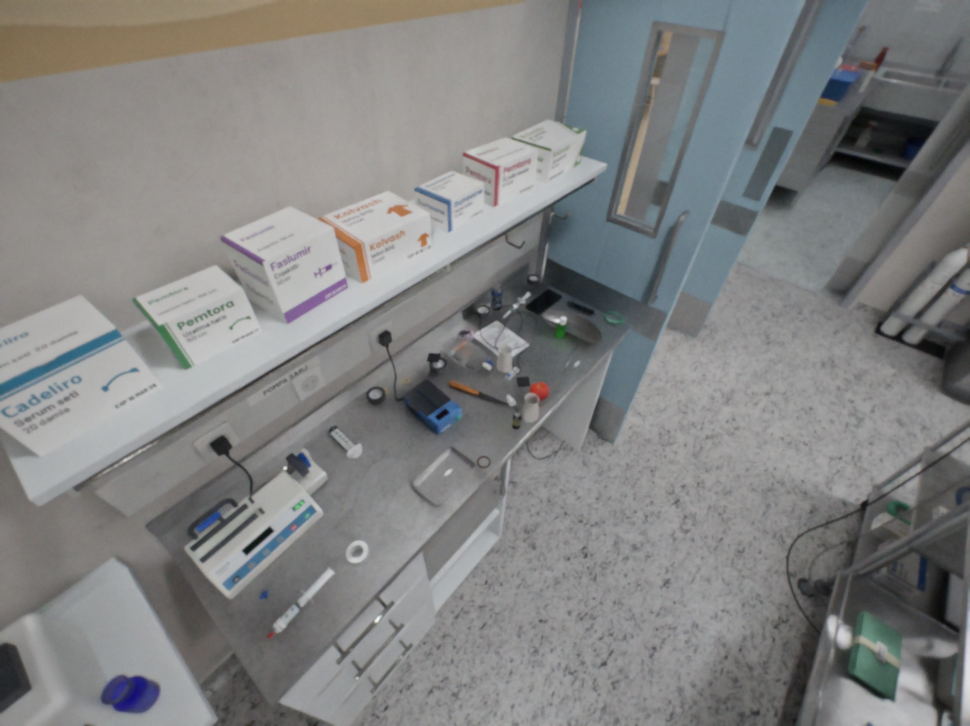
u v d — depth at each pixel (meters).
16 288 0.671
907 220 2.783
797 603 1.855
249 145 0.823
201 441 0.998
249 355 0.775
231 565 0.987
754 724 1.577
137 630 0.960
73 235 0.692
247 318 0.783
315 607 0.991
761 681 1.667
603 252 1.761
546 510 2.119
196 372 0.744
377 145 1.035
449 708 1.586
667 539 2.036
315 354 1.156
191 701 0.878
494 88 1.235
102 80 0.633
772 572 1.946
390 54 0.949
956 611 1.653
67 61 0.598
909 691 1.436
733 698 1.628
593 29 1.349
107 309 0.777
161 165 0.735
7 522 0.821
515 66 1.256
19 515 0.831
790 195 4.602
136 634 0.955
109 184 0.695
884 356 2.933
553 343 1.615
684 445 2.399
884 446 2.429
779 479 2.269
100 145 0.665
